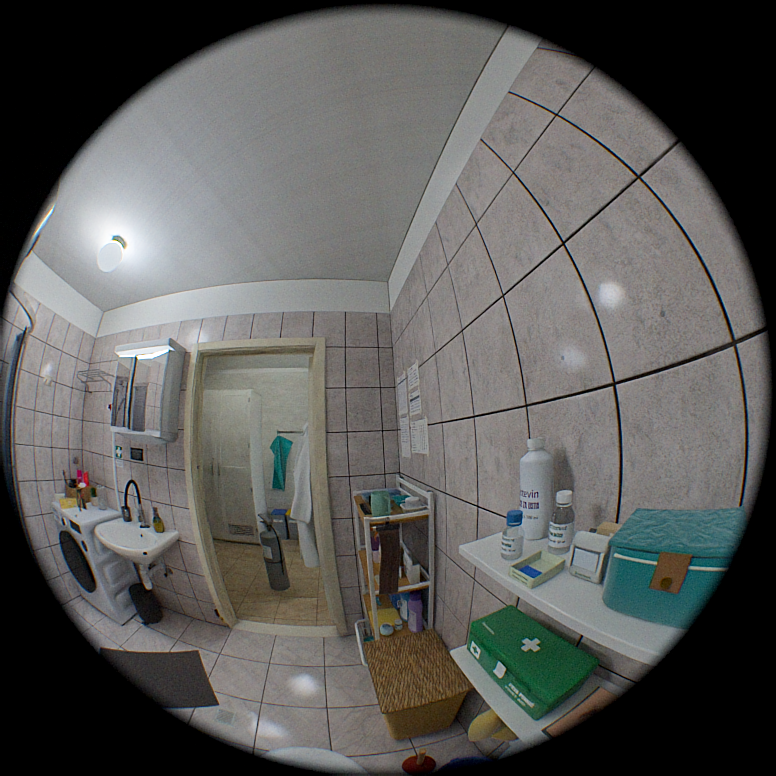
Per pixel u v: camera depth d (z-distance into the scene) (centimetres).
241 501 245.7
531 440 32.5
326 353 139.1
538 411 38.6
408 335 116.2
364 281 155.6
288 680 49.6
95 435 84.6
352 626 103.3
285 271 135.2
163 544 73.3
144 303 115.5
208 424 255.6
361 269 143.4
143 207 47.5
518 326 43.2
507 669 14.2
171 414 102.8
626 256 16.5
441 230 72.4
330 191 80.5
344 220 100.3
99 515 57.5
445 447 78.0
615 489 20.3
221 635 70.1
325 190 79.5
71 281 47.8
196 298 127.4
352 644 90.9
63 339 54.8
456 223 61.7
